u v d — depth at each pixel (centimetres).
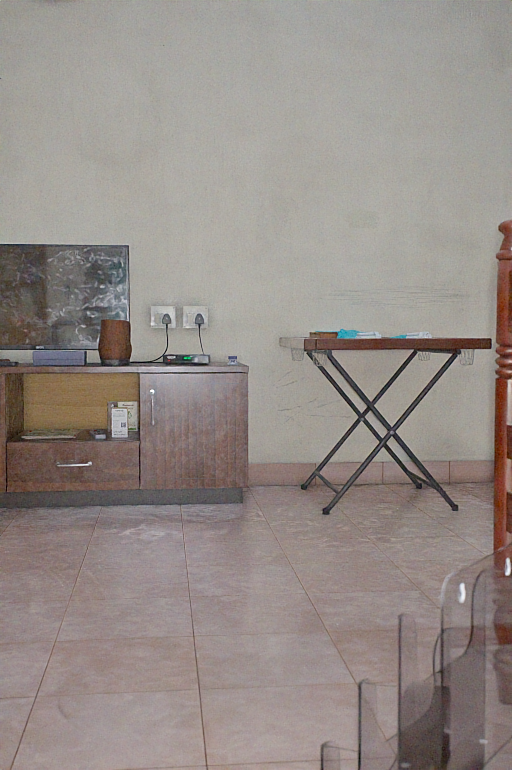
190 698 170.8
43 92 386.9
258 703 168.5
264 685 177.0
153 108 391.8
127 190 392.6
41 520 331.0
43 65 386.3
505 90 406.6
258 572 259.2
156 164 393.2
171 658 191.5
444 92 403.9
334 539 300.2
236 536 304.6
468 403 412.8
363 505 358.8
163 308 393.6
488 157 407.5
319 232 401.8
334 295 404.0
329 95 399.0
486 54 404.8
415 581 250.2
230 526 320.1
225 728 158.0
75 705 167.9
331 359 340.7
